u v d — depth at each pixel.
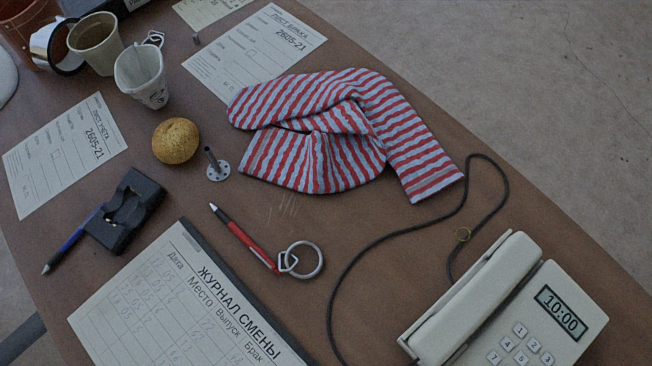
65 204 0.552
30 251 0.520
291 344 0.457
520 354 0.417
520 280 0.443
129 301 0.482
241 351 0.456
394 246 0.517
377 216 0.535
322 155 0.535
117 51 0.623
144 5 0.726
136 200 0.541
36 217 0.544
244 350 0.457
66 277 0.504
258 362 0.451
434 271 0.502
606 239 1.277
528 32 1.705
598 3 1.820
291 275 0.504
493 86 1.566
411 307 0.483
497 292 0.434
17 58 0.695
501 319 0.436
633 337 0.451
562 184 1.372
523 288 0.447
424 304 0.484
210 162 0.540
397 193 0.549
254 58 0.659
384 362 0.456
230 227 0.524
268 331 0.466
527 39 1.685
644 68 1.625
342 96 0.573
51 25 0.576
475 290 0.436
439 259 0.508
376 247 0.517
